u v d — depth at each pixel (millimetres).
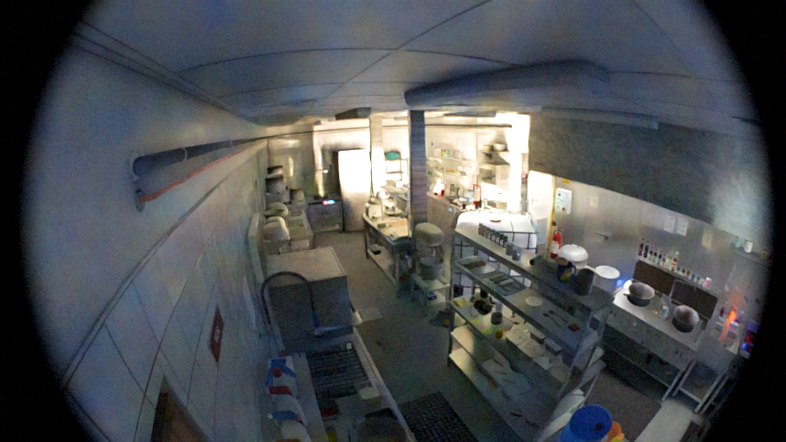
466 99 1237
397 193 4782
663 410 1667
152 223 533
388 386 2991
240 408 838
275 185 4653
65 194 199
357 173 7462
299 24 457
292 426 836
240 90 1049
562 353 1910
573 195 4216
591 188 3852
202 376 613
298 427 848
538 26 458
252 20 384
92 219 274
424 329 3981
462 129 6873
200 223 943
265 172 5563
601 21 341
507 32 530
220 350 861
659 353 1995
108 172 332
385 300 4741
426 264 4420
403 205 5290
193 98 889
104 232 311
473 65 935
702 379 1472
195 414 467
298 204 7103
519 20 444
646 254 2810
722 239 1763
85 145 246
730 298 1582
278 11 374
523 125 5014
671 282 2478
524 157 5809
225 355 901
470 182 6835
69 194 209
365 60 844
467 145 6792
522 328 2444
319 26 487
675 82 523
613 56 524
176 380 449
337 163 7472
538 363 1865
